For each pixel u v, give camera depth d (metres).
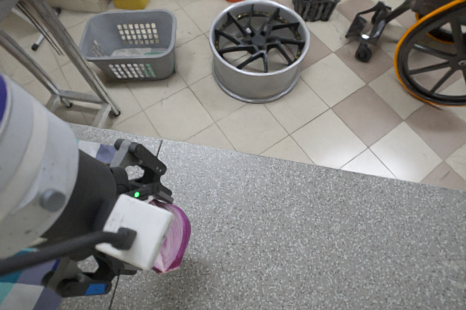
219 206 0.419
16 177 0.121
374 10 1.702
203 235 0.403
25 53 1.183
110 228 0.167
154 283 0.377
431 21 1.239
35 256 0.101
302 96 1.588
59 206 0.132
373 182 0.435
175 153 0.455
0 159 0.114
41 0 0.884
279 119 1.527
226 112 1.546
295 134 1.489
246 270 0.384
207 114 1.540
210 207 0.419
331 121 1.521
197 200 0.423
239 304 0.367
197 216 0.414
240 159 0.451
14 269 0.097
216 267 0.385
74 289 0.211
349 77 1.643
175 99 1.580
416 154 1.441
